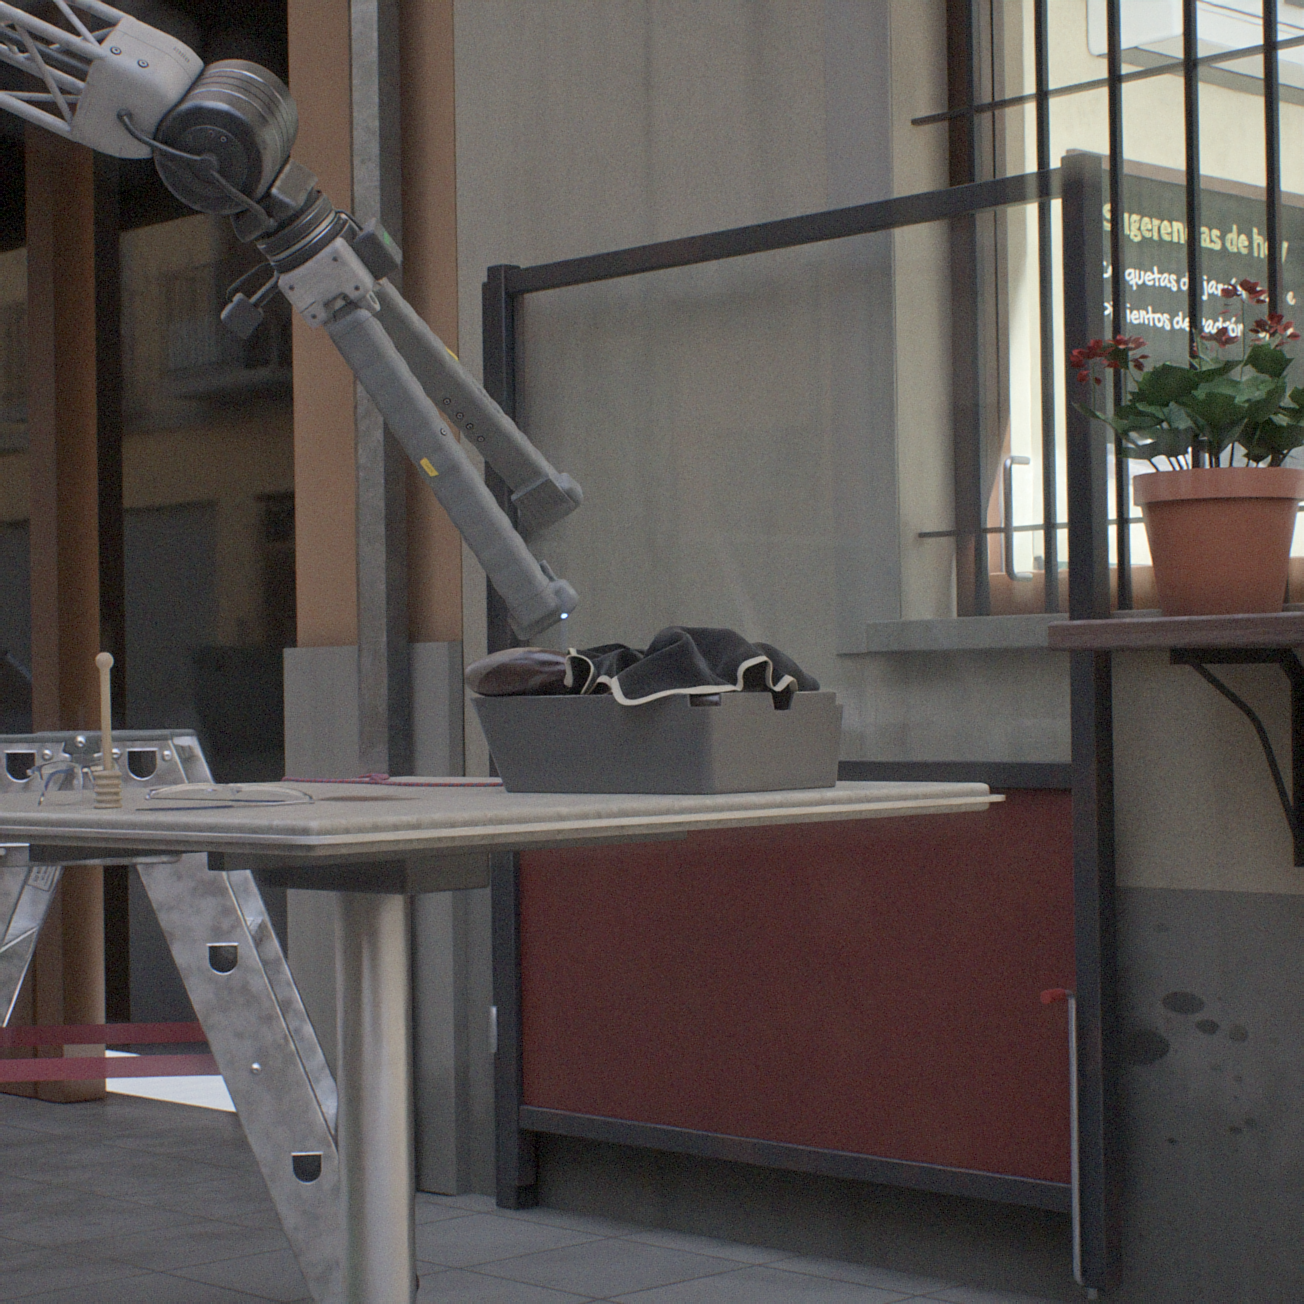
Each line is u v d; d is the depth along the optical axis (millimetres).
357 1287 2170
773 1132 3929
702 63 4135
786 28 4010
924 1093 3725
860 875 3808
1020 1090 3606
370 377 2057
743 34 4073
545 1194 4393
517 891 4321
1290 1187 3395
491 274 4346
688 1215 4159
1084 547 3509
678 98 4173
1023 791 3602
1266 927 3419
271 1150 3156
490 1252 4037
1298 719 3364
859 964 3810
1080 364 3291
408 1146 2185
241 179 2003
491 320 4346
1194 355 3540
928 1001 3720
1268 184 3459
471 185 4524
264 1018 3158
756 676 2098
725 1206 4102
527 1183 4323
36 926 3475
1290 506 3209
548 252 4387
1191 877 3503
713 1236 4120
